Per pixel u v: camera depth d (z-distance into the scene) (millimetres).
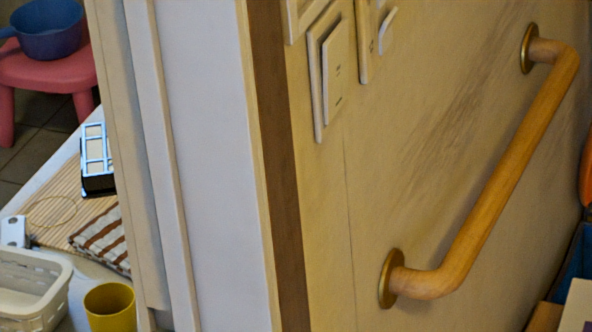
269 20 1356
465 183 2000
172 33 1331
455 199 1973
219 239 1442
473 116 1981
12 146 3606
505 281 2267
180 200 1430
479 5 1923
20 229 1992
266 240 1432
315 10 1443
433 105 1828
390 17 1591
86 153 2113
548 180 2396
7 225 2001
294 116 1462
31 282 1926
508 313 2315
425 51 1769
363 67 1583
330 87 1493
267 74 1372
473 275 2108
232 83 1335
